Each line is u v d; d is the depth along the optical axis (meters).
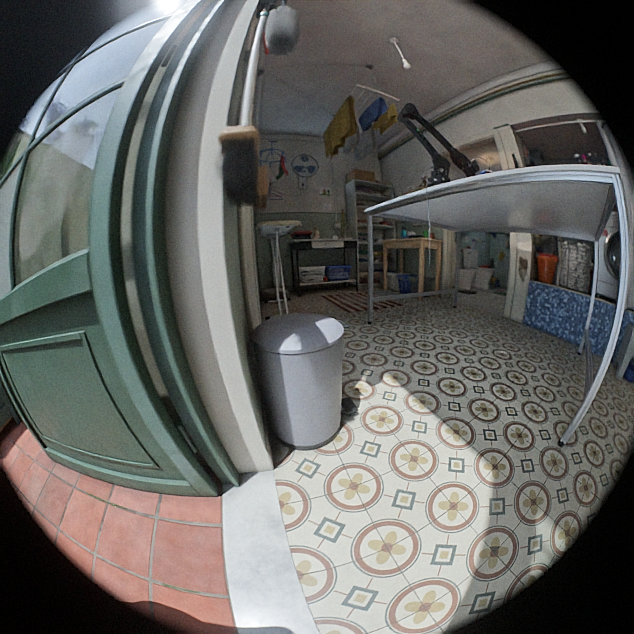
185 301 0.281
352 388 0.807
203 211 0.254
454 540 0.147
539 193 0.342
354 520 0.279
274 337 0.439
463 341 1.107
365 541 0.219
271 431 0.587
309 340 0.426
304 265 3.195
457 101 1.024
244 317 0.507
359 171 2.671
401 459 0.436
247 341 0.505
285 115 1.901
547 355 0.673
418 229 2.601
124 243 0.245
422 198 0.820
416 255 2.765
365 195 2.866
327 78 1.166
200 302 0.289
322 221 3.077
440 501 0.269
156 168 0.176
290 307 2.219
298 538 0.239
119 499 0.185
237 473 0.395
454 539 0.150
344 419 0.634
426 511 0.256
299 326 0.474
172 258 0.258
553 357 0.627
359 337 1.332
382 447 0.493
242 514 0.288
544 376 0.530
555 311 0.843
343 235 3.234
